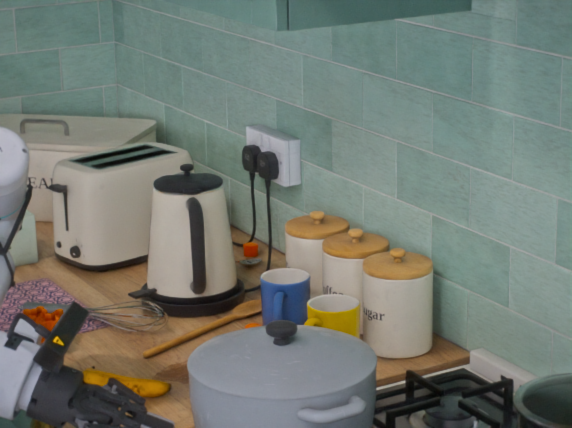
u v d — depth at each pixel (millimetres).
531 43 1976
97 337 2325
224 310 2420
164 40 3037
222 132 2867
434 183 2240
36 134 2975
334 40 2432
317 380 1752
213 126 2898
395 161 2329
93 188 2591
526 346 2100
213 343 1872
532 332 2082
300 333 1869
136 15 3144
